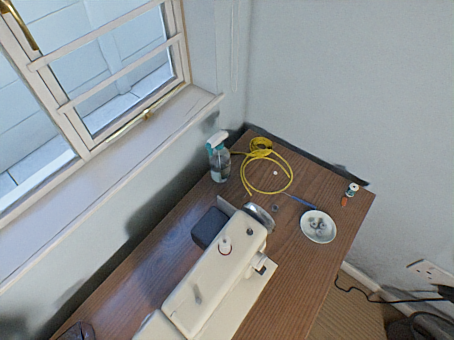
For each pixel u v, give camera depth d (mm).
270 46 872
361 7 630
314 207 864
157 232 875
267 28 839
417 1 566
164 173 892
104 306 751
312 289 724
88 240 749
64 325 733
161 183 908
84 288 847
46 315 763
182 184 1034
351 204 867
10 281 583
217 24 738
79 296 847
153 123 858
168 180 935
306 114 946
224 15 743
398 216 947
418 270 1045
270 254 794
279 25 804
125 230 872
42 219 673
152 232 877
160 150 781
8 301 629
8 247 633
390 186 890
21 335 724
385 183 897
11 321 669
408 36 606
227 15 754
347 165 963
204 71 886
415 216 900
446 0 548
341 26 686
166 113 883
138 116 839
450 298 995
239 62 929
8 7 442
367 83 731
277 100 997
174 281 774
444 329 1139
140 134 831
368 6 619
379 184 916
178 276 782
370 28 644
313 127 961
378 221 1029
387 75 683
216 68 836
